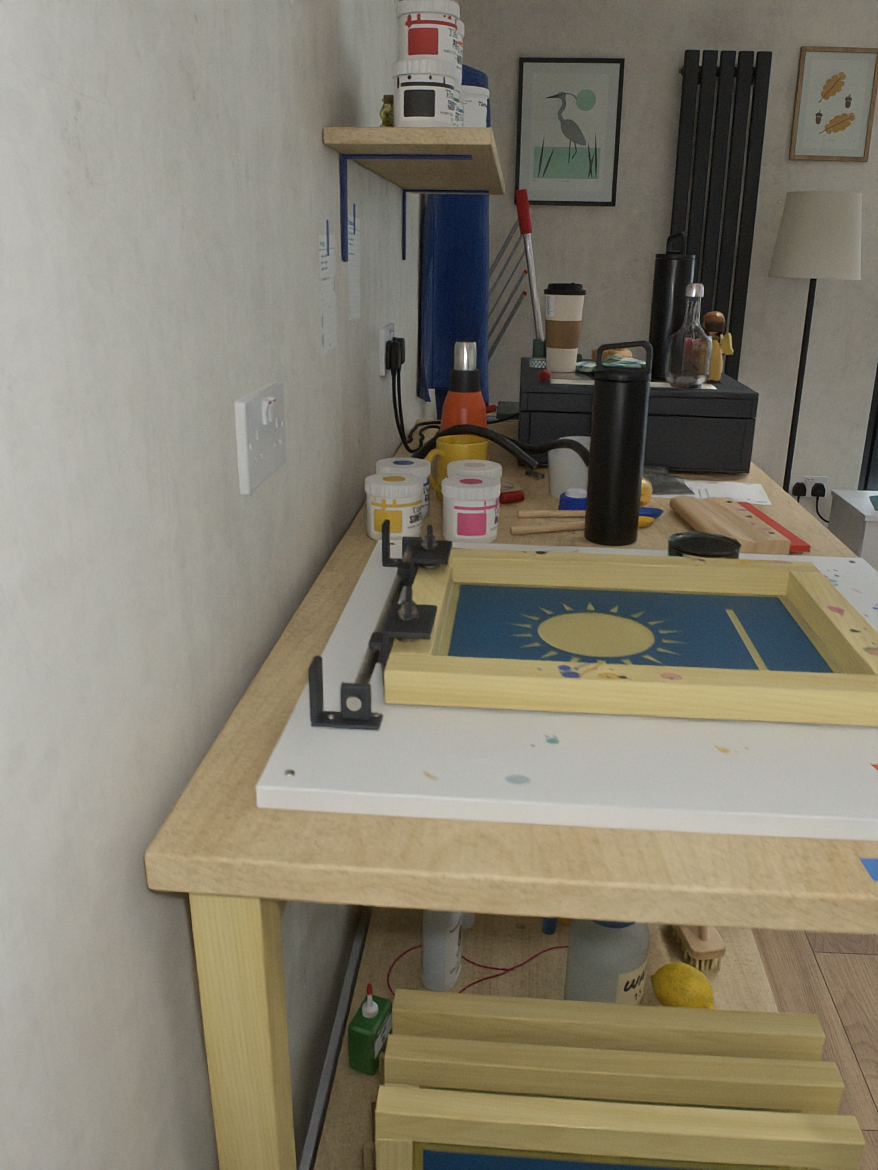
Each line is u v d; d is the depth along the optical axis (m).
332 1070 1.395
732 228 3.207
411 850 0.608
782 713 0.736
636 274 3.359
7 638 0.462
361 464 1.538
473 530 1.239
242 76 0.800
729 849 0.613
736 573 1.016
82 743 0.551
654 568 1.021
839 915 0.573
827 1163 0.807
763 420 3.497
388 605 0.903
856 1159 0.803
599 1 3.073
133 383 0.604
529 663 0.768
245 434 0.836
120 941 0.616
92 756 0.565
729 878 0.584
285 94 0.947
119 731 0.604
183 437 0.701
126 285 0.585
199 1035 0.792
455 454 1.422
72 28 0.494
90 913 0.569
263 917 0.642
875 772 0.673
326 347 1.212
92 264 0.536
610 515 1.239
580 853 0.607
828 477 3.540
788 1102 0.866
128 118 0.573
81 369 0.529
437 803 0.638
